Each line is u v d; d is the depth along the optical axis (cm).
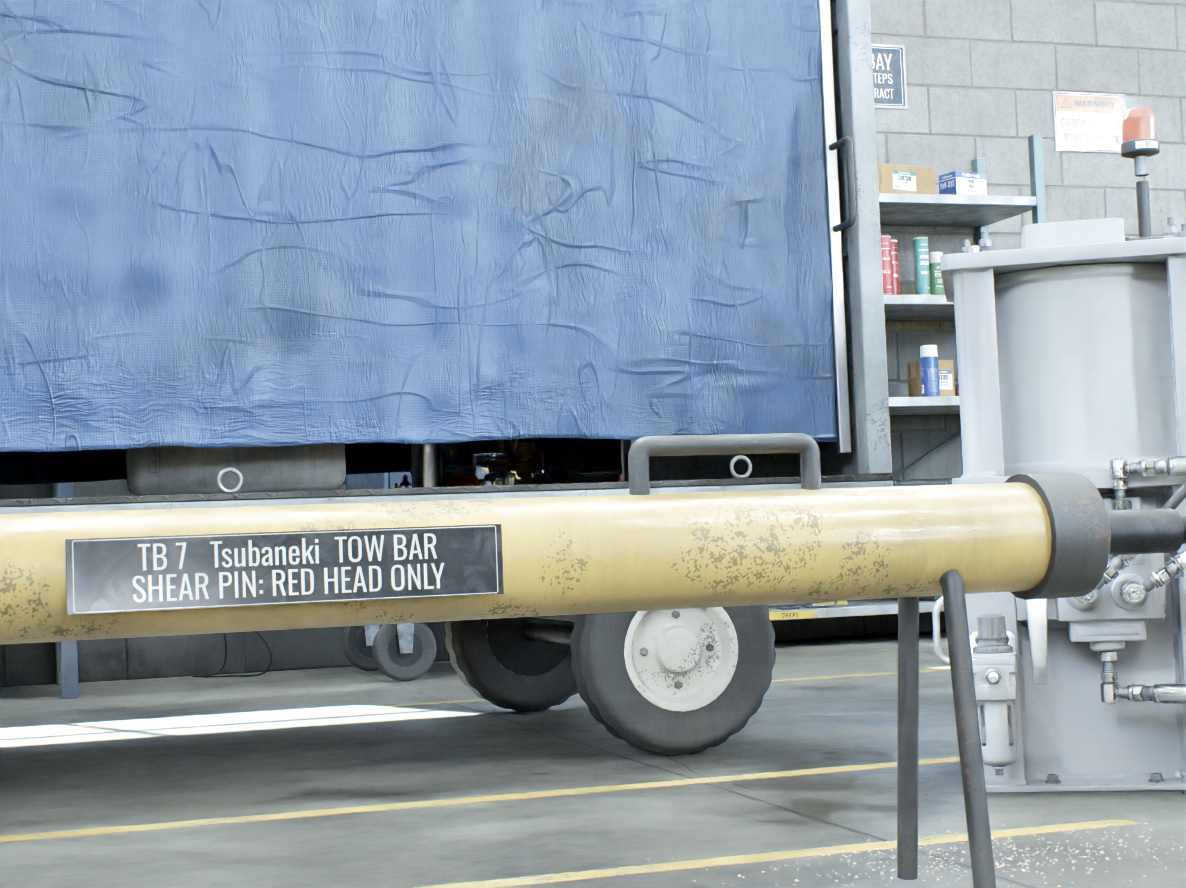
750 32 348.4
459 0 331.6
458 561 179.5
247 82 318.2
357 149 323.6
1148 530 208.4
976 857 191.6
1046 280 287.9
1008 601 282.9
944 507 197.8
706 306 341.5
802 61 351.9
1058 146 747.1
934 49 733.1
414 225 325.8
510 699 440.9
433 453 394.2
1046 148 746.0
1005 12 744.6
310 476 335.1
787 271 347.2
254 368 315.0
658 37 341.6
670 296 339.5
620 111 338.9
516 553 181.5
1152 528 208.6
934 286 698.1
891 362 717.8
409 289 325.2
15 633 168.9
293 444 316.3
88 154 308.4
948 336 726.4
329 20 324.4
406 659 563.6
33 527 169.6
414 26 328.9
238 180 315.8
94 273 307.2
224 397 313.1
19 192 304.7
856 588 195.2
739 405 342.0
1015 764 281.5
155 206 311.5
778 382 345.0
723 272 342.5
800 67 351.8
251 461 333.4
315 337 318.8
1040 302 288.5
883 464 345.5
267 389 315.7
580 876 223.3
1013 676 275.2
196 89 315.8
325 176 321.4
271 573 173.8
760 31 348.9
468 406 326.0
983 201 681.8
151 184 311.6
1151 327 287.3
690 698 345.2
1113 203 754.3
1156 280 288.6
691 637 345.6
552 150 334.7
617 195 337.7
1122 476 276.5
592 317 334.1
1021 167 741.9
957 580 196.4
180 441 309.7
